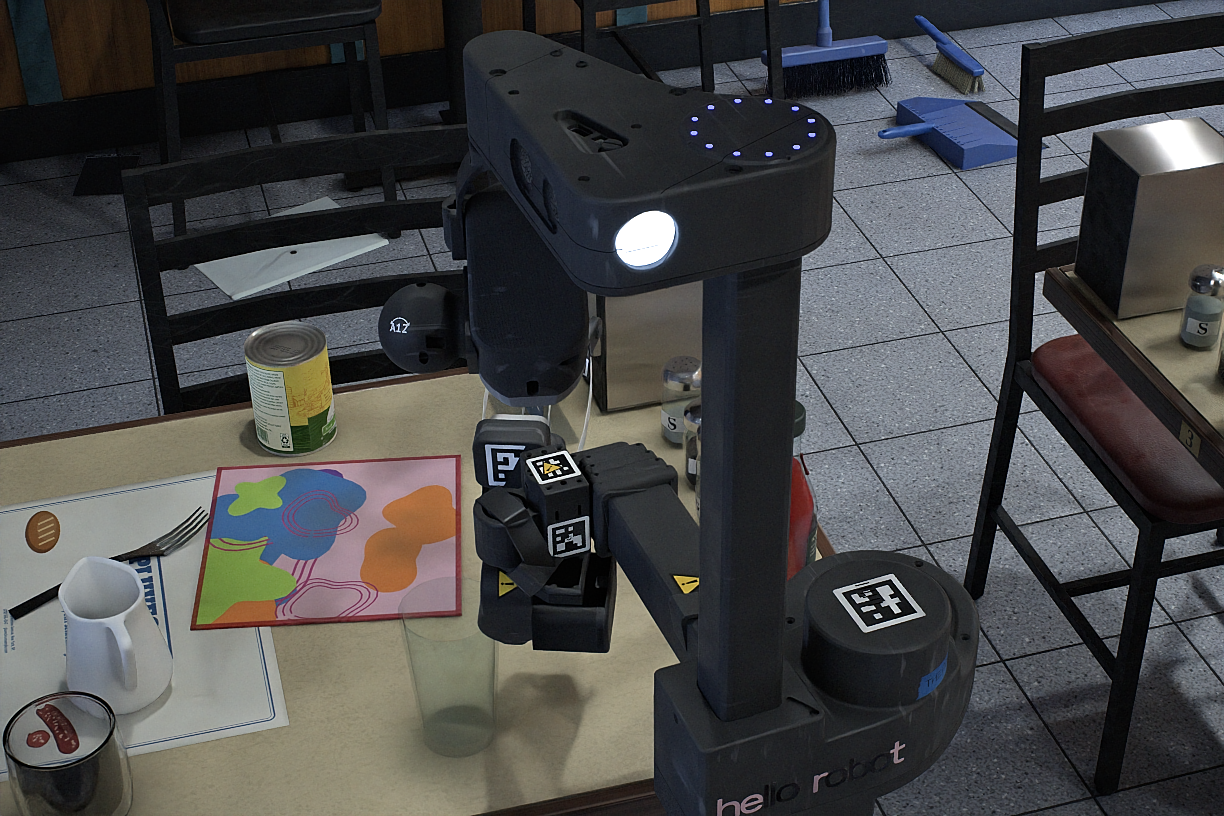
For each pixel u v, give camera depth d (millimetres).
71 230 3671
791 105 885
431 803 1421
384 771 1449
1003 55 4257
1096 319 1958
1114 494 2266
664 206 826
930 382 3199
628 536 1250
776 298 898
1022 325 2443
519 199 907
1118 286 1934
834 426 3099
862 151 3887
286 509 1712
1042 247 2410
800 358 3264
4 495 1740
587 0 3455
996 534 2864
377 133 2117
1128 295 1934
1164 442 2249
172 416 1841
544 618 1284
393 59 4019
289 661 1551
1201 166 1868
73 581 1487
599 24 4118
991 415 3117
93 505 1725
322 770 1450
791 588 1200
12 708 1510
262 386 1744
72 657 1474
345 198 3758
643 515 1261
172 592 1624
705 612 1028
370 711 1502
